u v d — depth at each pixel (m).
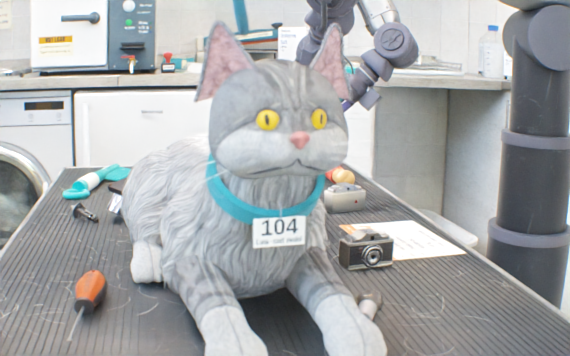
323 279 0.542
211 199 0.533
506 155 0.931
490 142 2.706
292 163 0.459
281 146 0.451
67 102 2.318
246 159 0.460
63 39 2.268
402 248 0.777
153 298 0.615
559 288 0.930
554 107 0.882
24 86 2.222
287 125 0.454
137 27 2.304
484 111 2.751
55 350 0.497
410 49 0.989
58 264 0.699
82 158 2.302
